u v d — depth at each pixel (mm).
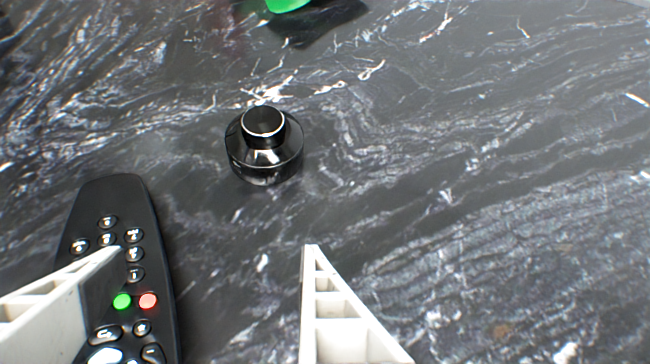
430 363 245
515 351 251
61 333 113
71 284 118
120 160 306
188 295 257
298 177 307
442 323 257
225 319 251
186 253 271
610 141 343
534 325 260
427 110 349
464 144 332
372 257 277
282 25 396
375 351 96
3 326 97
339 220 290
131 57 362
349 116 341
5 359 92
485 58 388
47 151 306
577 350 253
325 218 291
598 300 271
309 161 315
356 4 419
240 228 283
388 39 394
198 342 243
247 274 266
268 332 248
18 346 96
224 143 319
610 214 306
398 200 302
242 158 284
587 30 419
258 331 248
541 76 379
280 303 258
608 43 410
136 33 378
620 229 300
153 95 341
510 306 265
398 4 423
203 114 333
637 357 253
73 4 394
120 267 145
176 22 389
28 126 317
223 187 299
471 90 365
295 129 297
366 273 271
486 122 346
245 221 286
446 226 293
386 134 333
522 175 320
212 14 398
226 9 403
